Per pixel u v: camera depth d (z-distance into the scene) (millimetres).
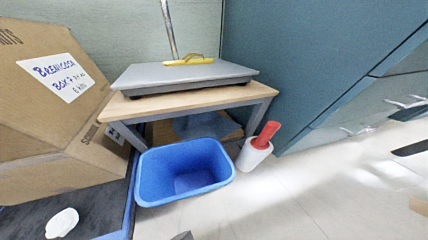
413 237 358
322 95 287
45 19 435
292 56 326
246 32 461
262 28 388
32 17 424
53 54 278
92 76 400
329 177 513
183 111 316
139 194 250
